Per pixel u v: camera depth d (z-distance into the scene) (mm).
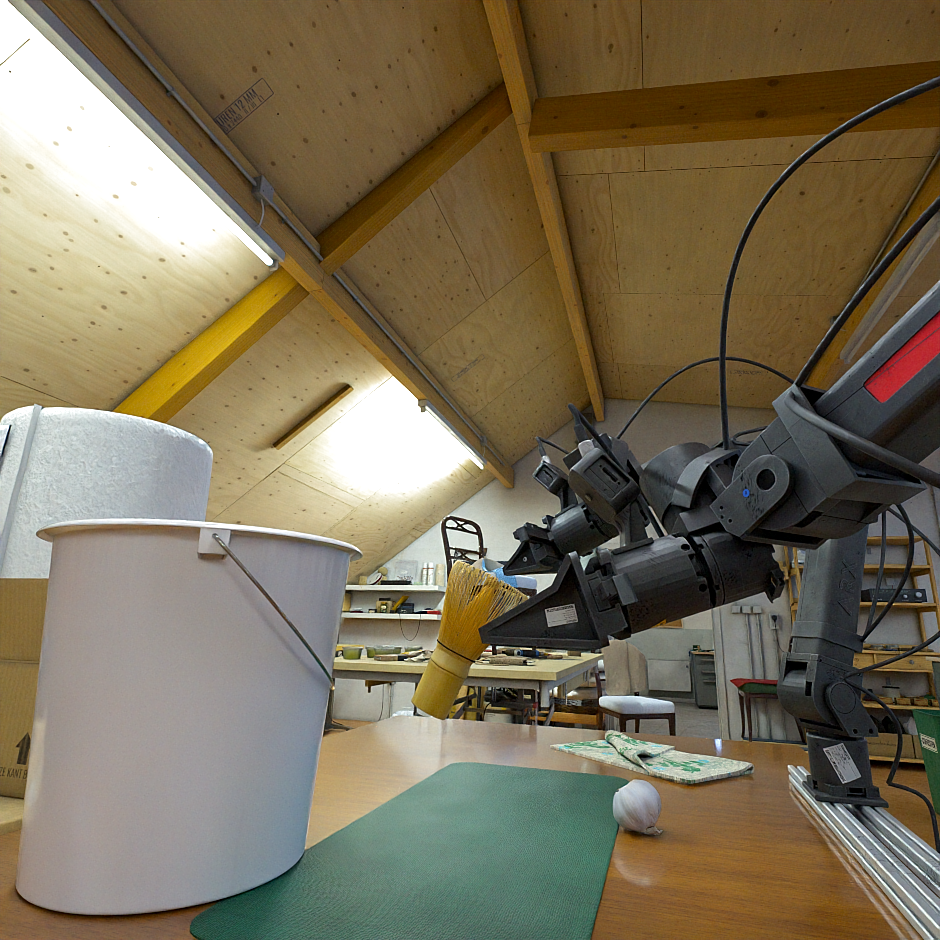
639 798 593
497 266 3667
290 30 2035
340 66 2220
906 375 310
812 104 2215
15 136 1834
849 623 706
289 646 480
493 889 455
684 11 2305
